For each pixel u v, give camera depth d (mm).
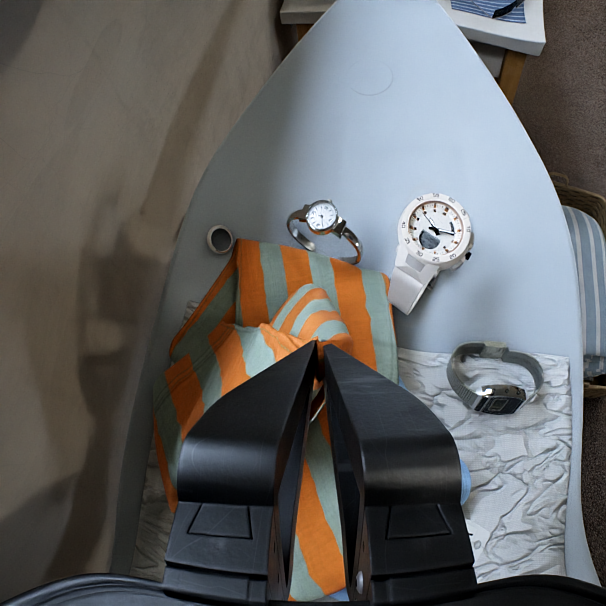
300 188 348
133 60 307
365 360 252
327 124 370
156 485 272
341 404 93
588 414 1044
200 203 354
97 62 259
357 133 363
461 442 263
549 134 1402
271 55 711
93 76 258
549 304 289
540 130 1411
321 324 169
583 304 978
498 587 57
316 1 646
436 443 71
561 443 252
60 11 231
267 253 306
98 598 53
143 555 254
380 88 379
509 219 317
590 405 1052
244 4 537
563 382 267
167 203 414
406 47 398
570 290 291
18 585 248
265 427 77
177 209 437
